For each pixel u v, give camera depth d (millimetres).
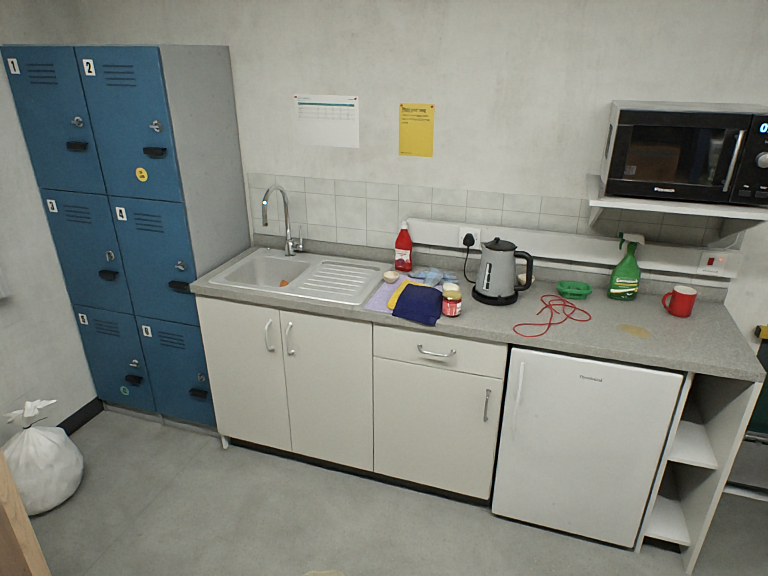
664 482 2209
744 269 1941
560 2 1782
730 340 1740
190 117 2038
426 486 2296
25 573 1455
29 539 1419
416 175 2187
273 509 2213
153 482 2348
